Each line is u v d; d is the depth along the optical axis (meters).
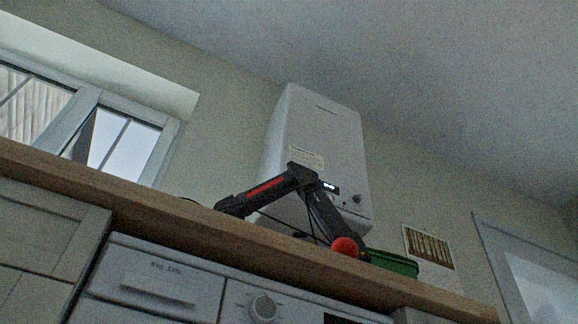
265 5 2.075
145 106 2.036
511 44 2.144
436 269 1.887
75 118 1.758
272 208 1.410
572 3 1.988
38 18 1.820
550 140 2.549
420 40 2.156
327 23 2.121
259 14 2.108
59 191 0.675
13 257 0.577
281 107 1.790
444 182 2.489
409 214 2.097
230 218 0.748
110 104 1.934
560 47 2.141
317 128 1.707
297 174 1.156
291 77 2.346
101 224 0.669
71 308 0.646
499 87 2.318
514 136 2.543
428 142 2.611
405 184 2.273
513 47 2.154
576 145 2.565
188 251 0.770
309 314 0.764
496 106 2.404
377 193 2.094
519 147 2.599
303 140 1.603
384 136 2.536
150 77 1.935
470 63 2.229
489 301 1.917
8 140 0.651
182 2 2.087
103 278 0.639
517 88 2.316
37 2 1.892
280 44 2.213
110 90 1.997
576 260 2.563
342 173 1.572
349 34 2.154
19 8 1.808
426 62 2.238
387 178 2.231
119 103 1.937
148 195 0.701
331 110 1.862
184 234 0.735
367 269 0.818
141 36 2.083
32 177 0.655
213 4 2.086
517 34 2.106
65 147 1.680
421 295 0.838
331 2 2.047
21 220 0.624
